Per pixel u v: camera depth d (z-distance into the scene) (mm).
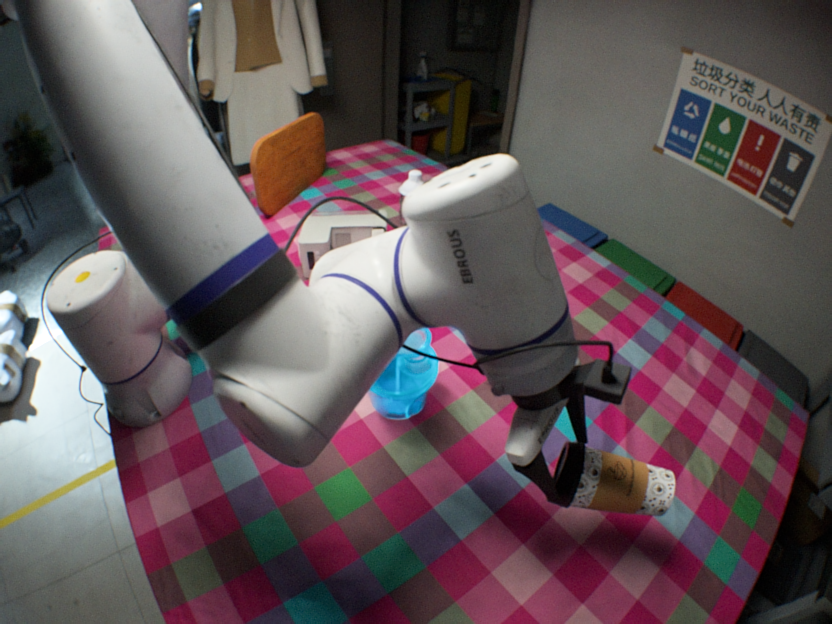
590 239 1513
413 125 2892
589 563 475
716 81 944
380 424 649
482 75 3655
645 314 893
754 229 1065
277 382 243
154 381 583
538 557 487
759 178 976
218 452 579
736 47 820
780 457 578
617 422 663
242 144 1774
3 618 558
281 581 442
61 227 2765
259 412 232
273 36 1434
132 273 511
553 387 343
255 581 436
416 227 280
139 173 188
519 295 280
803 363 1037
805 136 769
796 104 746
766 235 1033
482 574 470
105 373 507
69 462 1261
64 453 1285
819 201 815
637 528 510
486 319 294
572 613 420
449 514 537
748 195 1036
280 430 235
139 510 479
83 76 156
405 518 530
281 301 248
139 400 572
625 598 428
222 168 235
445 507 546
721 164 1074
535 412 356
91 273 469
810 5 493
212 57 1438
